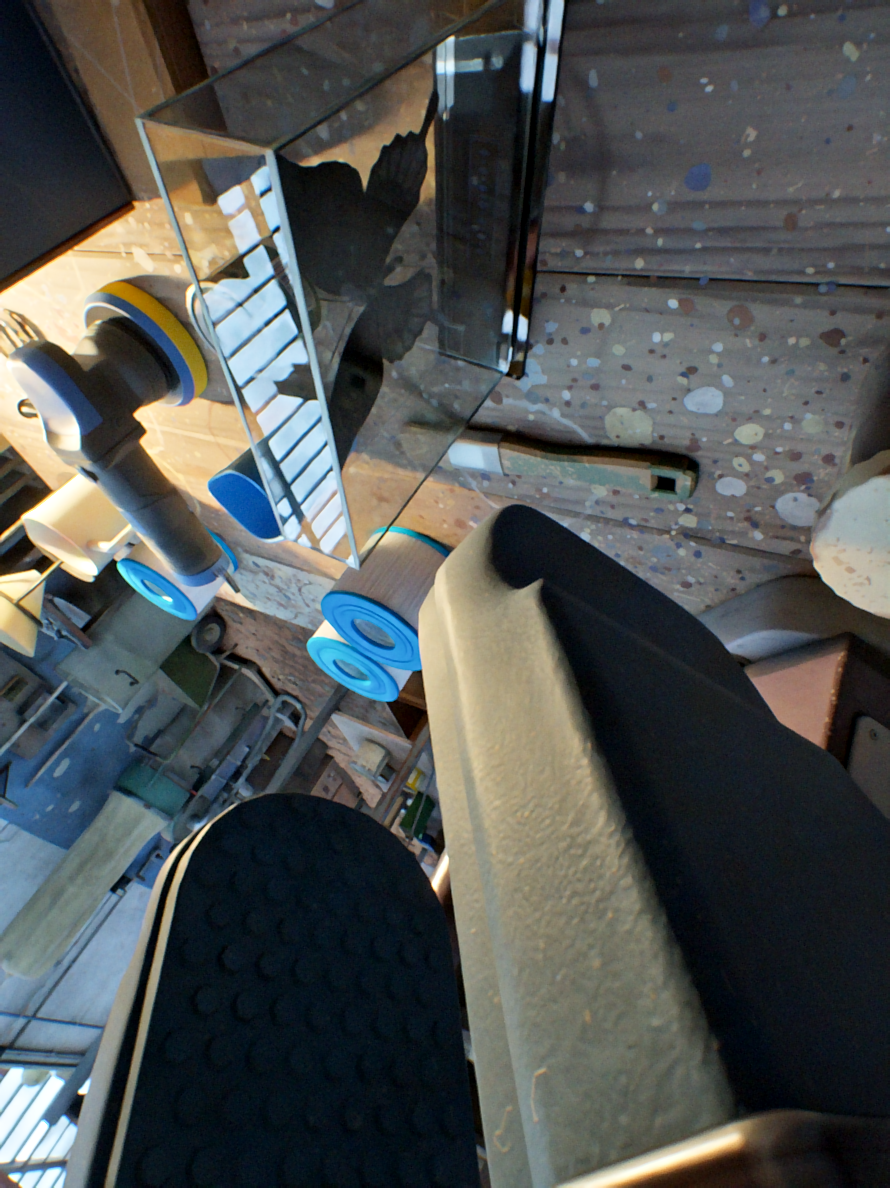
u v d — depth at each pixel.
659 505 0.406
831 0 0.206
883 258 0.252
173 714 4.473
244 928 0.070
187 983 0.063
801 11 0.211
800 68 0.222
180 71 0.310
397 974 0.078
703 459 0.364
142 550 0.738
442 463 0.448
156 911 0.069
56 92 0.357
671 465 0.365
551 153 0.279
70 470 0.827
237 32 0.301
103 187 0.392
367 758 2.418
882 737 0.312
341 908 0.079
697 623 0.068
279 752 5.442
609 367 0.346
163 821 3.957
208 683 3.972
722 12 0.220
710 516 0.394
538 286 0.329
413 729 3.026
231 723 4.299
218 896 0.071
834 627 0.363
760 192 0.254
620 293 0.312
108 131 0.344
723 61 0.230
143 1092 0.055
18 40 0.336
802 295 0.276
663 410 0.351
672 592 0.464
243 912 0.071
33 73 0.346
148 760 3.991
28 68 0.343
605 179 0.277
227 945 0.068
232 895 0.072
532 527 0.054
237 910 0.071
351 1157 0.061
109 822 3.819
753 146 0.244
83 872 3.674
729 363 0.314
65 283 0.518
